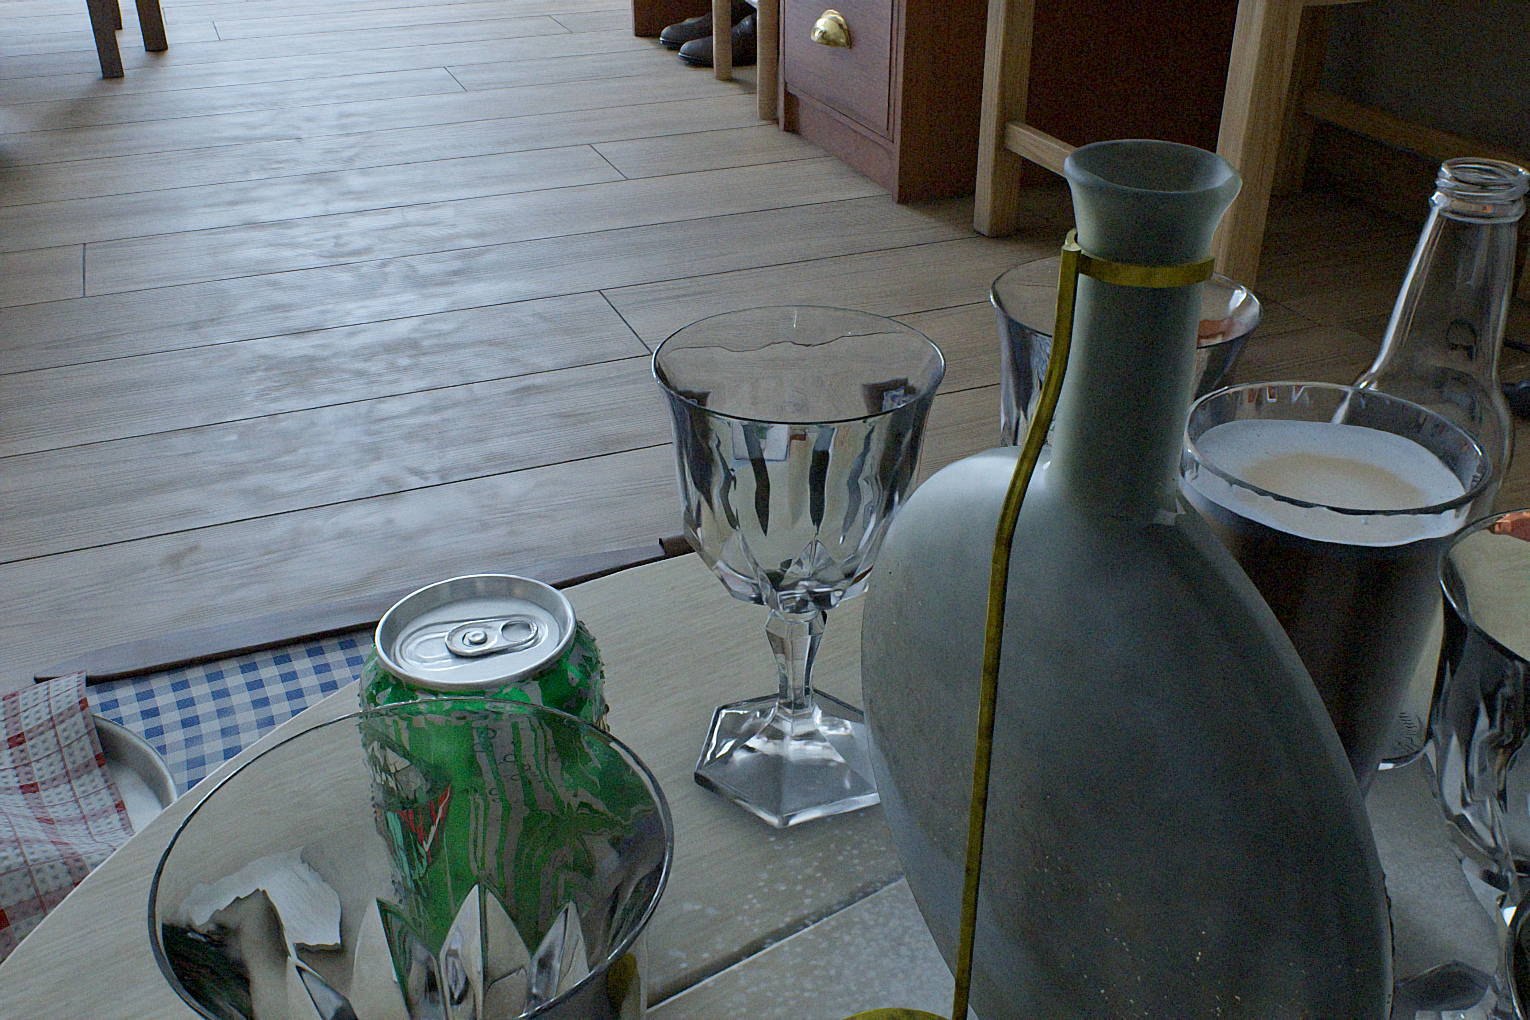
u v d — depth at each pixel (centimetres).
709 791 51.1
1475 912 45.8
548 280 163.5
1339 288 161.0
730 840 48.9
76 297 159.2
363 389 138.1
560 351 146.0
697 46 255.1
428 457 125.9
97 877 47.5
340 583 108.2
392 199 189.5
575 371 141.7
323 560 111.0
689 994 43.1
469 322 152.7
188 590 107.4
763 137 215.4
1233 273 136.3
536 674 37.9
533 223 180.9
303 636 100.6
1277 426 44.6
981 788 34.6
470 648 39.1
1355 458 42.9
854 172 199.8
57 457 126.0
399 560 111.0
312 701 95.3
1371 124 173.8
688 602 61.7
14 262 168.9
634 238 175.9
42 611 105.0
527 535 114.3
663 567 64.2
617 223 180.9
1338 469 42.2
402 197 190.3
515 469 123.9
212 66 256.5
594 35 279.0
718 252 171.5
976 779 34.6
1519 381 131.8
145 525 115.7
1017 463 30.7
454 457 125.9
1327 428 44.5
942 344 147.4
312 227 179.7
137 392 137.6
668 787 51.3
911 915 45.9
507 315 154.4
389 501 119.1
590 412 133.7
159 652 99.2
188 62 259.3
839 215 183.5
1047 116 190.1
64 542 113.4
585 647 39.8
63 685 92.3
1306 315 154.1
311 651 100.3
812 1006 42.7
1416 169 179.0
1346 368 142.1
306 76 249.8
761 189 193.1
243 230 178.8
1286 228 178.8
